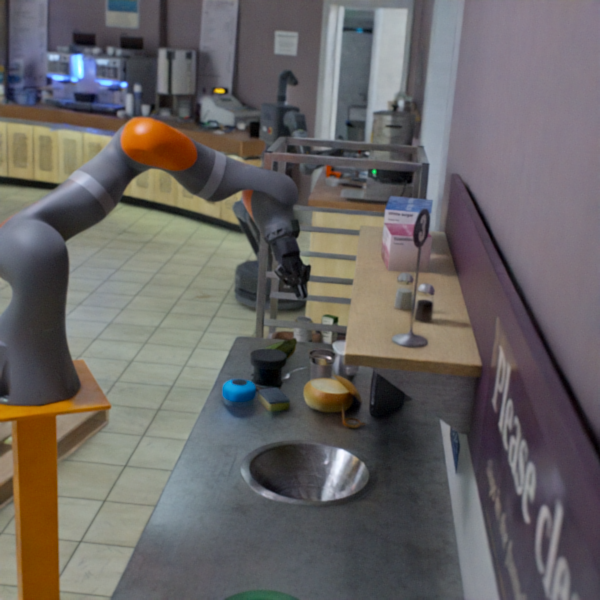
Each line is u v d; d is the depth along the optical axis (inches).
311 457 83.01
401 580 63.76
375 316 72.37
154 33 370.02
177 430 167.44
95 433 163.60
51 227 87.11
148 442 162.06
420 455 82.60
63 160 365.54
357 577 63.78
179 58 339.46
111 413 172.69
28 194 365.03
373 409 89.63
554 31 56.81
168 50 338.49
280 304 235.97
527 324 50.51
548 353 50.18
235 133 322.83
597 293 40.83
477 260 71.62
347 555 66.34
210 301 243.96
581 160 46.29
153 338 213.65
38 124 346.37
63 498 141.86
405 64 291.30
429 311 71.43
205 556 65.09
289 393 94.41
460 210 88.56
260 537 67.91
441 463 81.33
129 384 186.57
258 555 65.62
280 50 340.89
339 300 128.48
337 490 81.12
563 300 47.60
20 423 90.47
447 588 63.19
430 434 87.00
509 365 52.24
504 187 72.37
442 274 86.07
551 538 38.03
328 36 322.04
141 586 61.23
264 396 90.59
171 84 345.68
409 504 73.99
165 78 341.94
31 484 92.94
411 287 81.10
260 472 79.98
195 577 62.59
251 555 65.57
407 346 65.77
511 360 51.72
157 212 347.60
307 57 332.02
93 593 119.35
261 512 71.35
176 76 341.21
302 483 82.38
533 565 41.09
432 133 196.44
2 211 332.62
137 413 173.41
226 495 73.54
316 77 330.28
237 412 89.08
